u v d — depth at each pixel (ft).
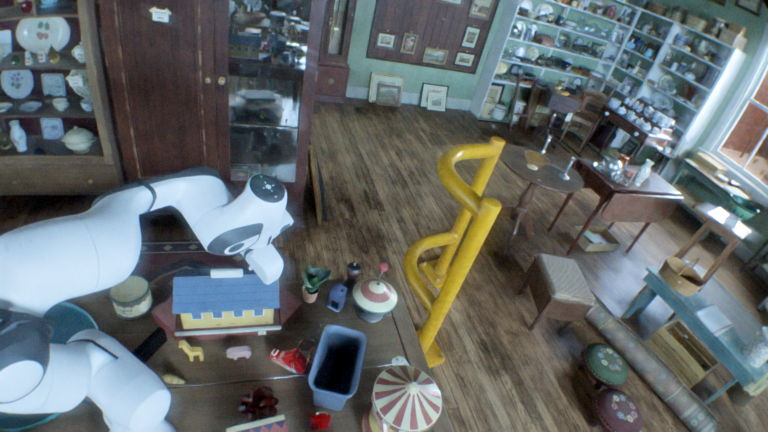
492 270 9.597
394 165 12.772
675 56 15.452
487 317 8.330
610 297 9.729
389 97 16.775
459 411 6.499
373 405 3.348
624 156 10.152
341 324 4.350
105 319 3.749
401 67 16.458
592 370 7.182
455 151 6.328
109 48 5.812
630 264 11.140
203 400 3.376
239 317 3.846
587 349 7.519
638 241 12.321
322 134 13.443
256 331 3.954
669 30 15.539
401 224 10.307
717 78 13.010
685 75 14.323
